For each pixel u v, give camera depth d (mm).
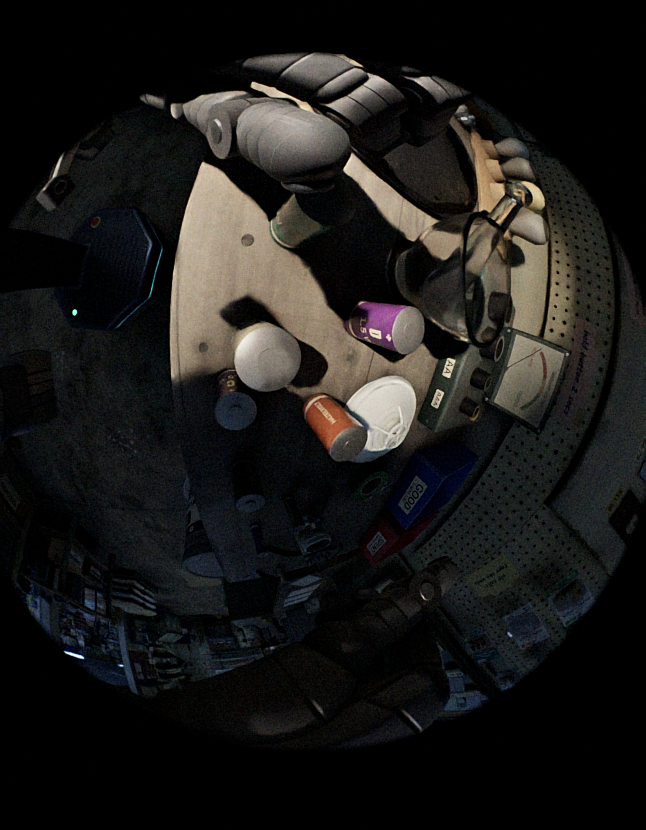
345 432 141
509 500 264
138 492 1076
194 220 89
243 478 165
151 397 891
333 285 149
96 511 961
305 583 510
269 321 145
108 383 748
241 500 150
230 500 212
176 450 1078
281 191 98
